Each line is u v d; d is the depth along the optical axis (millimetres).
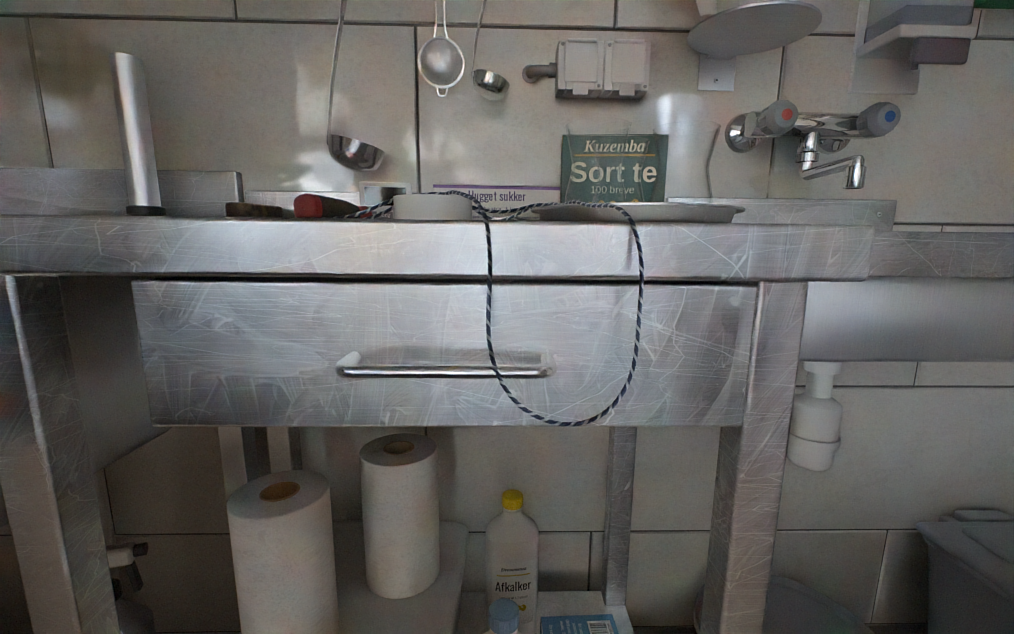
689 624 967
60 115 752
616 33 751
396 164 780
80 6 724
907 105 784
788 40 682
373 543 667
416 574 677
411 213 349
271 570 527
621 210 327
